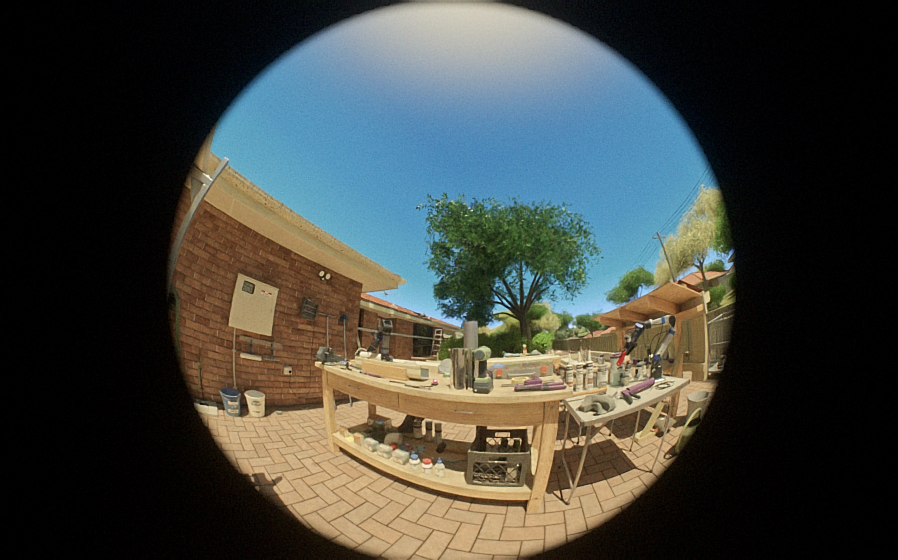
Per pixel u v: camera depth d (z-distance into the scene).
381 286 3.492
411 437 1.119
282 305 1.721
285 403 1.357
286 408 1.313
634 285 13.129
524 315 8.340
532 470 0.647
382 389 0.950
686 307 0.647
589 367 0.941
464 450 0.994
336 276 2.707
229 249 0.978
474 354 0.804
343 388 1.055
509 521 0.330
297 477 0.391
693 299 0.554
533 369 1.002
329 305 2.503
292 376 1.620
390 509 0.431
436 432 1.171
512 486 0.535
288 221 1.488
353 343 2.850
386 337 1.489
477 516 0.413
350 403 2.138
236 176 0.666
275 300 1.533
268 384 1.233
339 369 1.081
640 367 0.744
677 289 0.646
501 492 0.505
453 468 0.783
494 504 0.507
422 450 0.998
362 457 0.826
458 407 0.779
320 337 2.234
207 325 0.621
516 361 2.283
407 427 1.308
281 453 0.534
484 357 0.782
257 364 1.178
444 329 12.863
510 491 0.494
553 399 0.597
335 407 1.852
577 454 0.814
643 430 0.554
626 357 0.983
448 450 1.008
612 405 0.498
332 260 2.329
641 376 0.711
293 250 1.924
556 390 0.630
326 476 0.554
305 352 1.927
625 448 0.555
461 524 0.352
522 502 0.475
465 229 3.881
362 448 0.892
